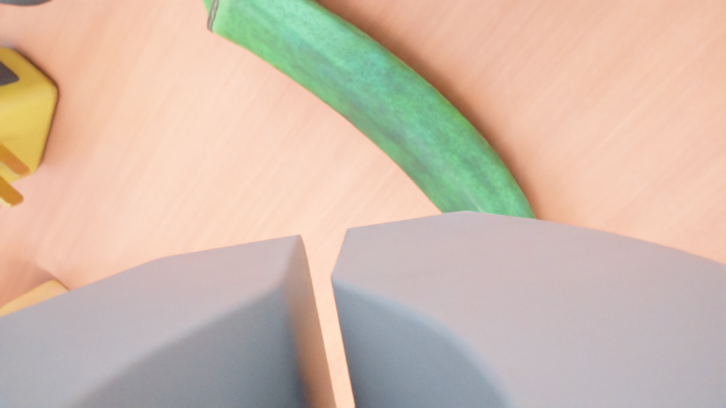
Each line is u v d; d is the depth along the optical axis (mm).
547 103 245
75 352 58
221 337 63
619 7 228
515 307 52
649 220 241
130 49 316
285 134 294
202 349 61
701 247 237
